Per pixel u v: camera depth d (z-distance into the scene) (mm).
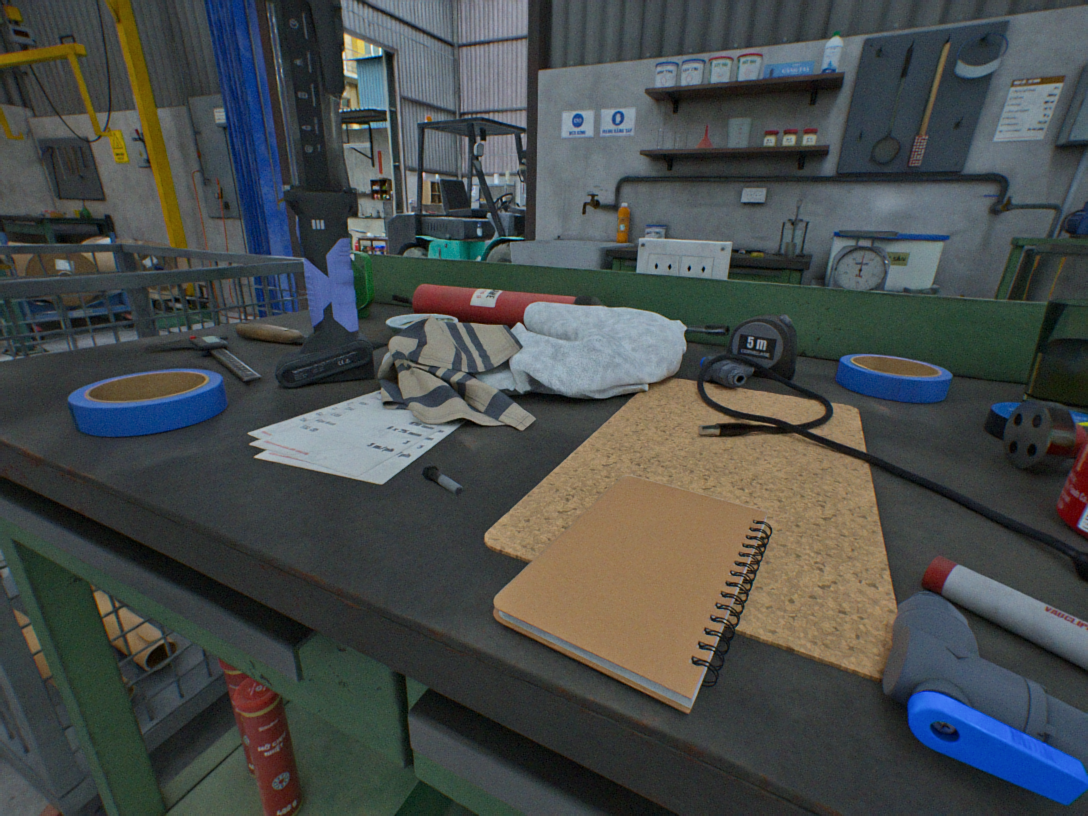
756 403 484
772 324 546
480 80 11672
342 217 472
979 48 2285
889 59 2421
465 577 246
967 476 359
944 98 2379
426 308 780
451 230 6738
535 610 213
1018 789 162
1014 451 382
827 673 199
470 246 6733
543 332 561
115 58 5003
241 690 663
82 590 598
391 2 9897
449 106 11859
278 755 689
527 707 202
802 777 162
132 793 696
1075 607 239
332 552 261
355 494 315
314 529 279
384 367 488
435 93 11378
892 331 611
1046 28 2200
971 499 317
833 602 233
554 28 3119
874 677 196
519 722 207
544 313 565
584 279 764
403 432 402
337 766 806
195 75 4588
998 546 281
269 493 313
